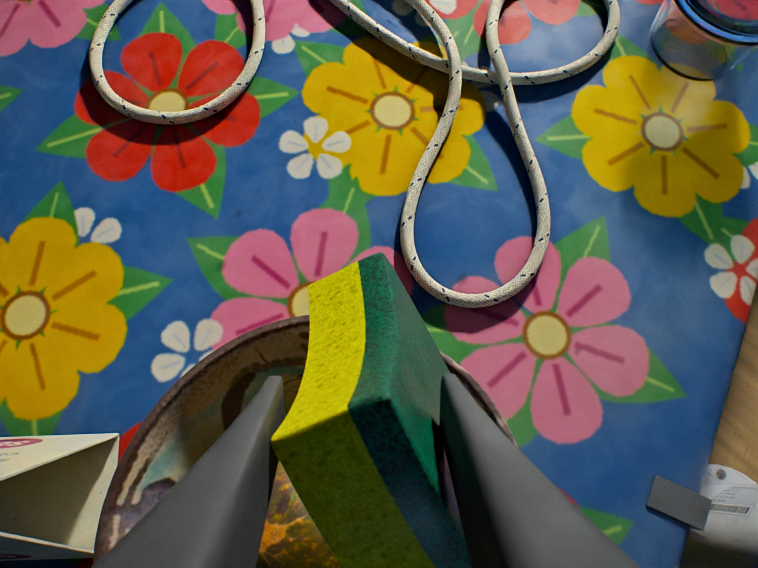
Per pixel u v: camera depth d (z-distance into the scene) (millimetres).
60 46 415
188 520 87
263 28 416
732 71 426
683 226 387
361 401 118
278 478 261
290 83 411
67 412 341
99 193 382
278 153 395
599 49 417
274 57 417
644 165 400
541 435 345
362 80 414
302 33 424
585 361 359
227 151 394
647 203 392
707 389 356
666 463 342
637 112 413
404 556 126
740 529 386
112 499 270
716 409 352
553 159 399
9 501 324
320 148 396
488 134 404
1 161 387
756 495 400
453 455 127
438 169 394
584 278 374
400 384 130
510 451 107
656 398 353
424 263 375
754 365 539
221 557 82
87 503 325
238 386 303
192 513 88
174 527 85
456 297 360
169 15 426
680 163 401
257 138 397
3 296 360
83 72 410
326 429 120
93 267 367
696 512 333
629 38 431
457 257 376
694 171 400
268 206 383
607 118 410
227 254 373
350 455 120
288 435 121
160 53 416
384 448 119
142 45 417
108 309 360
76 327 356
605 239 383
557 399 351
